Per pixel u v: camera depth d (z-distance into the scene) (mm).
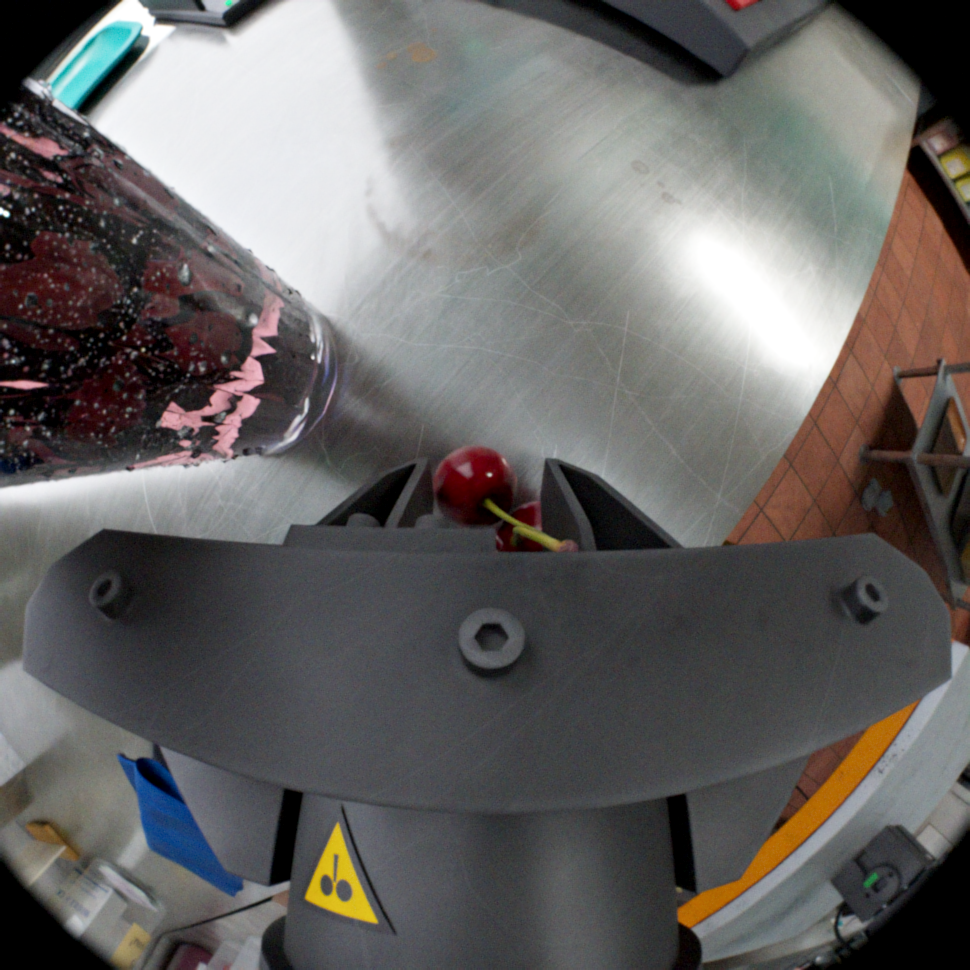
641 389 125
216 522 130
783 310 120
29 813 187
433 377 125
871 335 980
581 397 125
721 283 119
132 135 106
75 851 189
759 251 117
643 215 117
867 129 100
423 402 125
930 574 1104
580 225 118
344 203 117
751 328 121
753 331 121
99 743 150
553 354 123
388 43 105
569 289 121
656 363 123
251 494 129
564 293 121
